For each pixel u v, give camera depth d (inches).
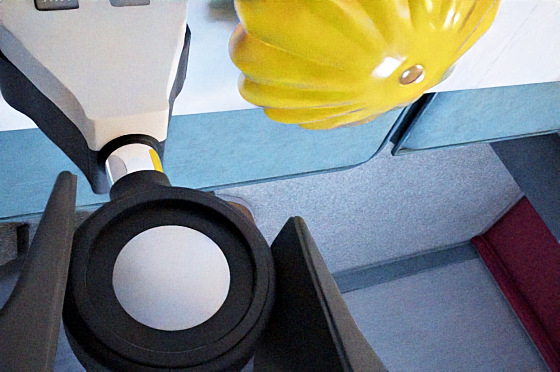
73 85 4.93
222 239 4.71
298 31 7.89
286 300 4.65
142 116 4.95
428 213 99.29
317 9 7.75
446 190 93.76
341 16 7.70
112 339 3.94
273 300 4.44
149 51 5.39
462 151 83.75
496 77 14.92
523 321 111.69
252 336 4.22
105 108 4.86
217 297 4.35
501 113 16.87
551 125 19.00
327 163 15.34
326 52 8.09
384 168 78.80
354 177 77.64
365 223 92.36
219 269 4.47
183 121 11.69
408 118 16.05
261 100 9.31
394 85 8.68
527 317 111.57
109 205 4.59
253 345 4.22
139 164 4.97
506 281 115.53
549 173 53.94
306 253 4.56
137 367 3.90
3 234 58.68
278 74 8.55
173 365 3.93
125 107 4.92
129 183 4.83
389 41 7.99
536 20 13.46
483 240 120.27
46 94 5.30
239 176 14.22
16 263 34.80
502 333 110.28
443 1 7.99
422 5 7.81
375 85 8.56
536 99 16.97
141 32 5.52
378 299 106.77
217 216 4.79
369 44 7.99
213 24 9.86
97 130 4.88
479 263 119.26
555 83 16.59
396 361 100.16
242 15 8.01
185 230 4.62
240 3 7.89
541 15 13.37
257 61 8.50
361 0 7.67
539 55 14.83
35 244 3.44
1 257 61.91
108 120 4.83
